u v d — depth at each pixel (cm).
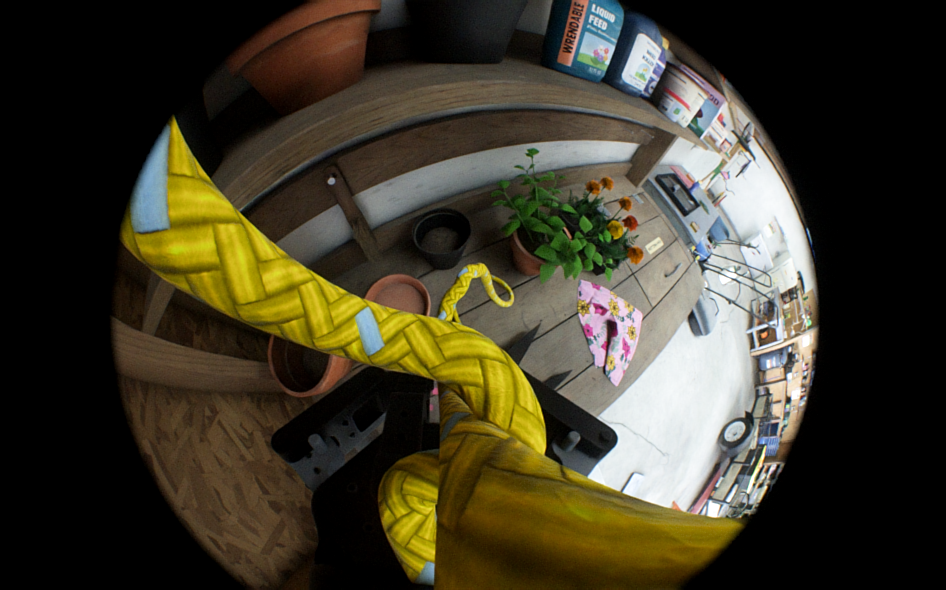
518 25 9.3
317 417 6.3
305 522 21.3
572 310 45.3
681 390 122.8
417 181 36.5
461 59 8.9
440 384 11.4
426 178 36.8
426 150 28.0
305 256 37.1
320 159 21.9
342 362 31.8
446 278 46.3
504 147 36.6
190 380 13.1
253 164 5.7
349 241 41.4
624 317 45.1
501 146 33.1
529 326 44.0
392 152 25.5
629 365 42.2
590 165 51.1
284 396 41.6
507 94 9.1
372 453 5.7
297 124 6.5
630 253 35.4
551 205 36.0
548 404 7.8
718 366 127.9
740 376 122.9
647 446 111.2
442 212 41.2
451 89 7.8
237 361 23.9
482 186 46.2
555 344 43.2
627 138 38.7
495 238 49.4
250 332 38.2
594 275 47.9
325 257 39.4
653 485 99.4
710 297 117.6
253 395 30.9
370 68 10.3
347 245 40.2
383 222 42.2
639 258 34.3
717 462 92.1
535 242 39.7
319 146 7.6
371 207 36.6
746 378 121.2
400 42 9.4
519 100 9.8
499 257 48.0
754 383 117.1
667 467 103.2
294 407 43.3
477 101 9.2
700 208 59.7
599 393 40.5
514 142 33.0
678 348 133.0
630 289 47.4
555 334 43.7
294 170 20.6
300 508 23.3
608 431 6.2
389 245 46.4
